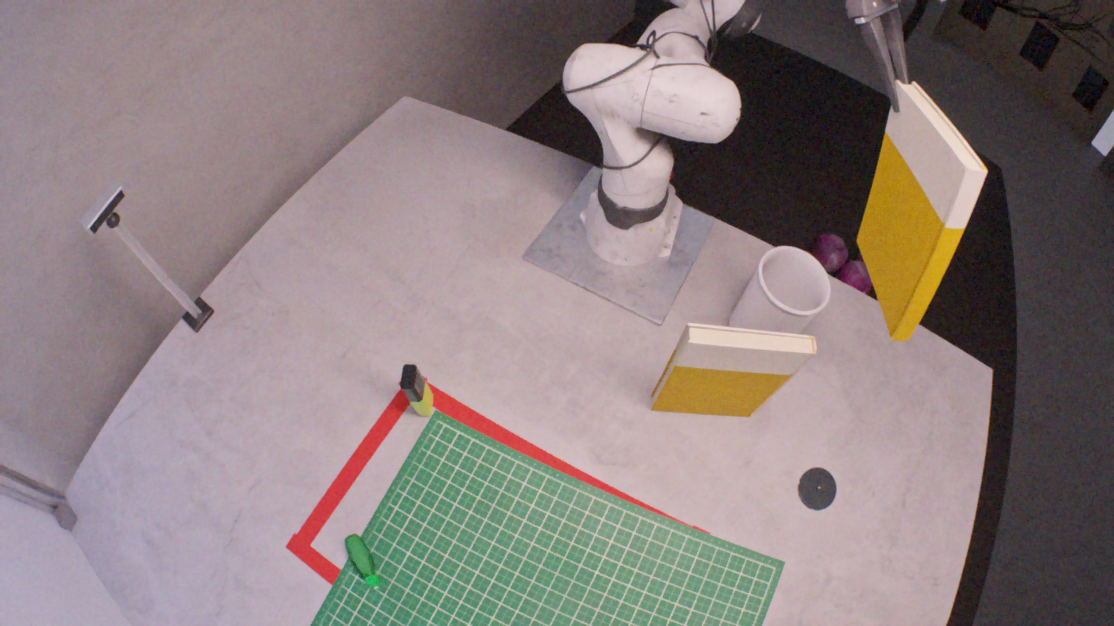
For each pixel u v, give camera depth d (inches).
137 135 34.03
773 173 94.86
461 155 42.54
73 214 30.51
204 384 30.66
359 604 24.08
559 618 24.38
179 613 21.96
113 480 25.92
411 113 45.74
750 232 86.39
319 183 40.82
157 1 28.71
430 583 25.11
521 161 42.22
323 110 55.23
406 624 23.71
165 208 40.83
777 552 26.31
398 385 31.54
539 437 30.11
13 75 18.76
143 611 21.38
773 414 31.03
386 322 33.89
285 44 44.85
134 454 27.24
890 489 28.00
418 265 36.42
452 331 33.69
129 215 36.87
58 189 27.97
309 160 57.36
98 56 26.17
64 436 35.40
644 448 29.87
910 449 29.42
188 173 41.77
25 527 17.37
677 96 24.35
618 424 30.65
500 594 25.00
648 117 25.68
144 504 25.46
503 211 39.23
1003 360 73.40
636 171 29.21
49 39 20.61
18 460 25.36
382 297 34.92
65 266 31.39
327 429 29.71
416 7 59.16
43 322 30.34
